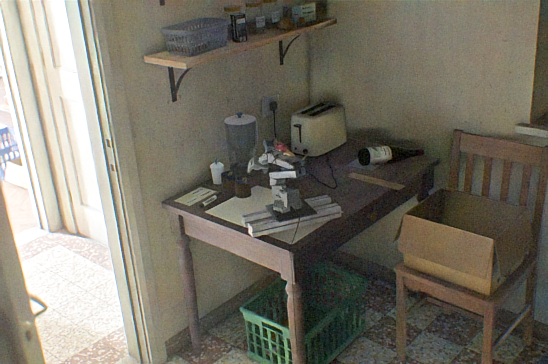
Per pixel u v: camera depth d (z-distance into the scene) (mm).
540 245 2639
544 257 2724
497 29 2541
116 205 2596
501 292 2416
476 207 2655
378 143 3110
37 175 4002
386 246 3288
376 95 3027
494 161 2734
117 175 2519
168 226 2770
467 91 2712
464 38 2644
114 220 2622
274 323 2665
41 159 3977
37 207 4136
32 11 3587
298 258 2266
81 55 2408
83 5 2293
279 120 3163
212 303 3081
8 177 4880
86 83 2448
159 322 2823
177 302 2906
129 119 2482
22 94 3805
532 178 2645
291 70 3151
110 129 2451
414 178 2733
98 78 2382
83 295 3441
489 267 2357
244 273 3210
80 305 3356
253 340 2991
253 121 2739
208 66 2748
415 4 2741
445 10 2660
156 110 2592
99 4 2284
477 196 2639
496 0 2506
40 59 3682
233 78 2872
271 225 2331
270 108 3069
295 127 2956
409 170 2770
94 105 2438
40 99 3857
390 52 2900
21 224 4283
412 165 2816
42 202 4068
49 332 3160
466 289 2450
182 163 2754
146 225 2679
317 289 3337
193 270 2776
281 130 3190
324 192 2628
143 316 2766
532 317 2764
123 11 2383
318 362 2814
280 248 2244
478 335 2910
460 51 2674
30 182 4064
